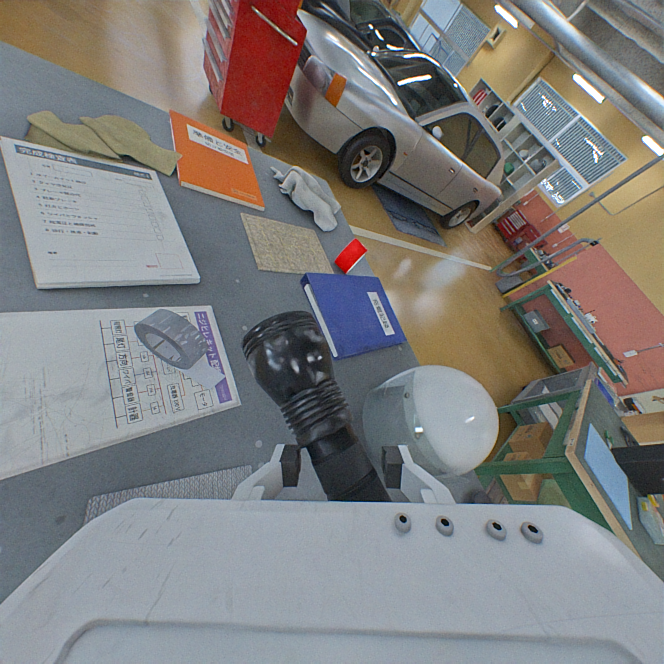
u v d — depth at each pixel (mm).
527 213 8540
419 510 94
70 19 1646
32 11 1493
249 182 695
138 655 60
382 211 3308
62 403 298
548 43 7443
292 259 660
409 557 78
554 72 7649
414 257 3187
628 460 1203
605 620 63
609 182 7055
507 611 65
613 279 3747
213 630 64
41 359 305
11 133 409
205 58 2022
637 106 4432
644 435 1836
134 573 75
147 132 583
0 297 311
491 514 91
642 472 1184
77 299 355
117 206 440
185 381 383
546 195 8114
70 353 323
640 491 1224
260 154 825
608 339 3857
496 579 72
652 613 64
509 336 3934
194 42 2503
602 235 7272
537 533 82
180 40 2358
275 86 1885
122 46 1823
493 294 4596
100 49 1675
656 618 63
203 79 2263
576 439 1090
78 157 442
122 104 579
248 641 62
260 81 1828
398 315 2275
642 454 1187
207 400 389
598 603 66
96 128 488
